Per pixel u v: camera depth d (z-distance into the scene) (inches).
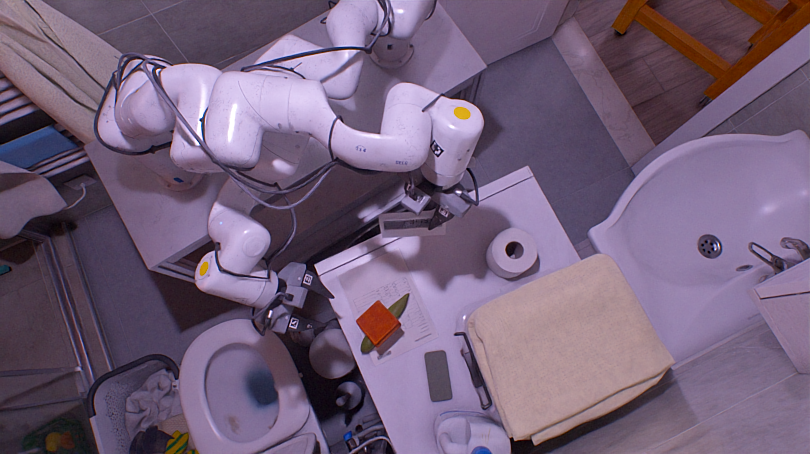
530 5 80.71
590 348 40.59
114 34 55.60
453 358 49.13
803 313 31.47
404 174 36.24
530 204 52.62
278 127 30.73
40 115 61.69
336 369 71.90
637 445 35.27
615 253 51.85
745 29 94.93
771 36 72.82
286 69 36.50
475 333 42.28
